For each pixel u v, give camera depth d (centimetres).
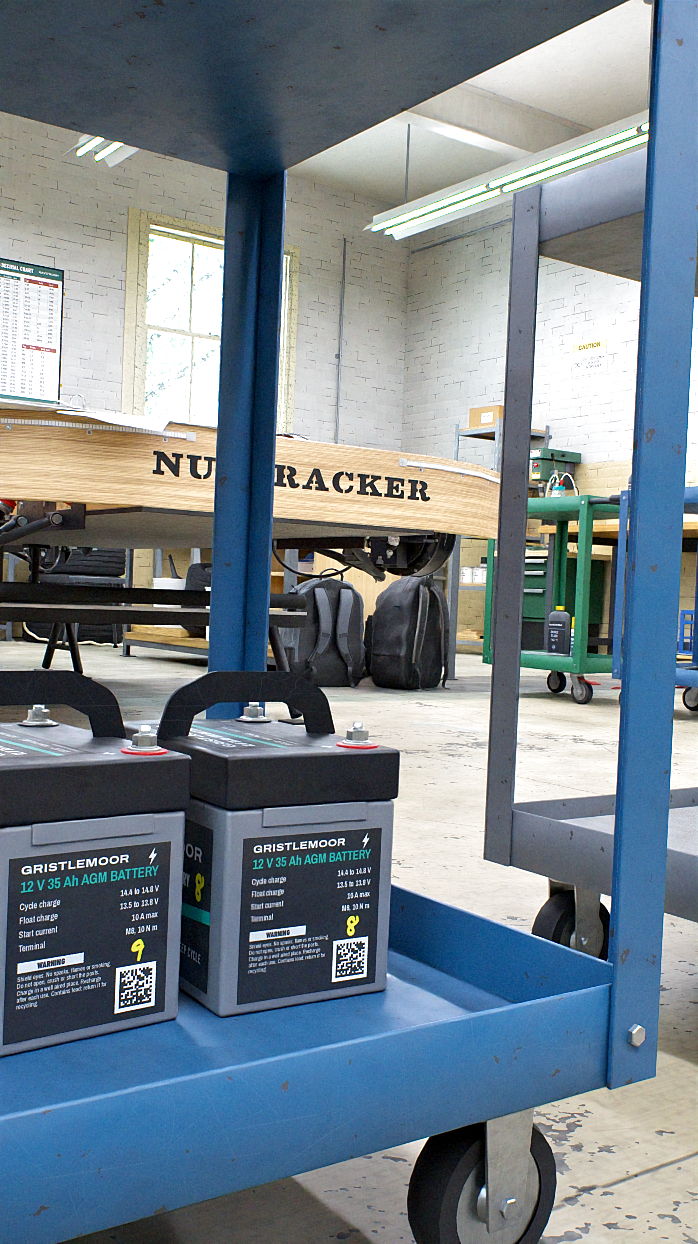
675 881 109.8
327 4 76.7
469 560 960.6
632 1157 89.7
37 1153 50.4
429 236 1009.8
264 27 80.2
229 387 109.8
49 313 853.1
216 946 75.8
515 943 81.0
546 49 722.9
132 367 890.5
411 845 198.6
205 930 77.1
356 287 1002.7
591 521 483.6
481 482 320.8
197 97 92.1
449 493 308.6
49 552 575.0
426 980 84.7
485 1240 71.9
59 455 252.1
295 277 966.6
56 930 69.4
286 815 76.9
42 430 251.3
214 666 110.2
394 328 1026.9
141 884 72.7
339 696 479.4
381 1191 83.0
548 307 893.4
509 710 127.5
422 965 88.2
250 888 76.0
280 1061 57.2
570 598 822.2
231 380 109.8
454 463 309.6
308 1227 77.9
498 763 128.7
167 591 362.6
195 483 265.4
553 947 78.1
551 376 889.5
